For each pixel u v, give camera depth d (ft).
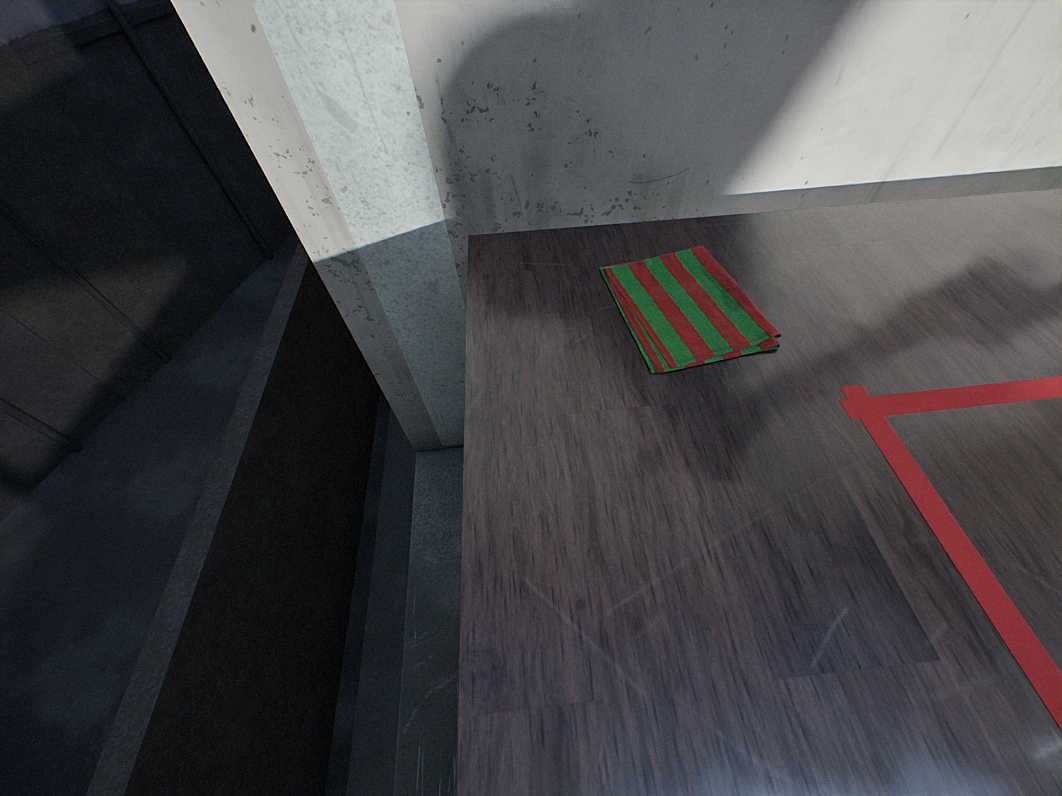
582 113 1.966
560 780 0.912
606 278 1.896
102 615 12.671
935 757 0.918
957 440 1.375
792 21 1.789
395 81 1.787
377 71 1.754
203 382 17.996
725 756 0.928
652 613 1.099
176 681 6.575
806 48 1.871
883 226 2.089
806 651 1.040
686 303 1.775
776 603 1.105
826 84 1.994
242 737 7.796
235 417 9.204
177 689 6.576
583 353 1.642
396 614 12.119
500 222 2.339
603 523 1.243
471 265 1.991
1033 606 1.085
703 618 1.089
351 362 14.850
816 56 1.900
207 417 16.903
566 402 1.506
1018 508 1.237
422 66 1.758
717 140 2.134
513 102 1.899
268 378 9.873
